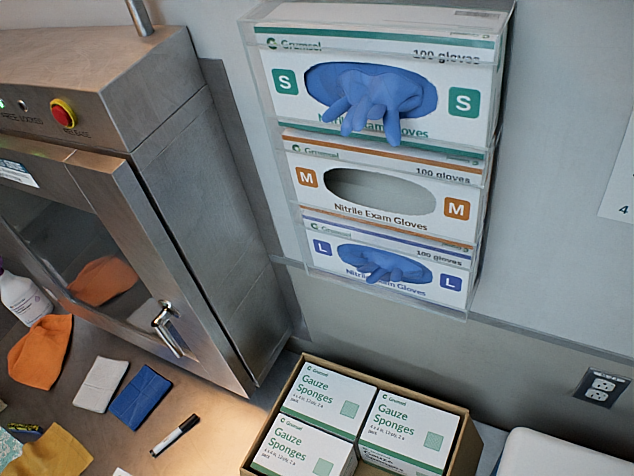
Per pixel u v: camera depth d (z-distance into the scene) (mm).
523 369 817
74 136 609
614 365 691
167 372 1205
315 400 947
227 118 699
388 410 906
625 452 859
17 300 1309
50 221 1168
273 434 914
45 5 698
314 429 907
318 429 926
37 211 1128
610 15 367
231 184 777
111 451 1081
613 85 409
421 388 1064
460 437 837
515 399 907
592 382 744
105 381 1208
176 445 1067
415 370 1013
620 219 506
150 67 565
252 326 957
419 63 414
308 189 618
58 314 1408
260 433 910
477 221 524
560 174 507
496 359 835
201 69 648
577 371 747
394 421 889
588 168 484
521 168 527
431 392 1056
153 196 628
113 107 533
